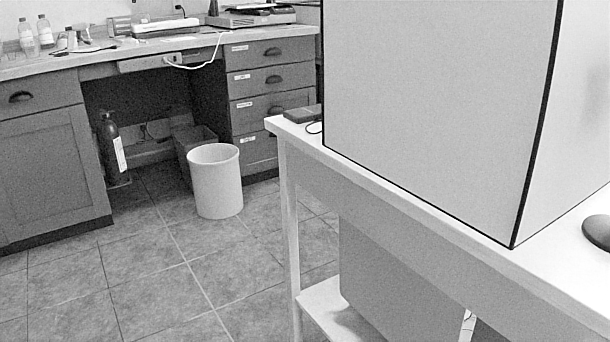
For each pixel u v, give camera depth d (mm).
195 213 2050
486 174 462
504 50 400
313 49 2135
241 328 1357
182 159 2230
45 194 1669
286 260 1083
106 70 1643
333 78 678
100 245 1801
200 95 2375
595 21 384
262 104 2096
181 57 1770
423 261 613
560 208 502
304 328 1354
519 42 382
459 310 681
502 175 443
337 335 1000
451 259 559
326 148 752
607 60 434
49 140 1602
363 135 648
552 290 401
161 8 2313
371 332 1005
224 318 1400
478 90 442
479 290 526
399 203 591
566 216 518
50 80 1515
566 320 416
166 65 1745
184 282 1574
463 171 492
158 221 1986
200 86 2331
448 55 465
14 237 1642
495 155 445
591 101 443
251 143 2147
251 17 2035
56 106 1565
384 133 603
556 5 338
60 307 1426
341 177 753
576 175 495
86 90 2202
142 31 1858
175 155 2702
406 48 519
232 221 1977
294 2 2350
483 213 480
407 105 546
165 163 2625
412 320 811
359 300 982
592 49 400
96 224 1911
